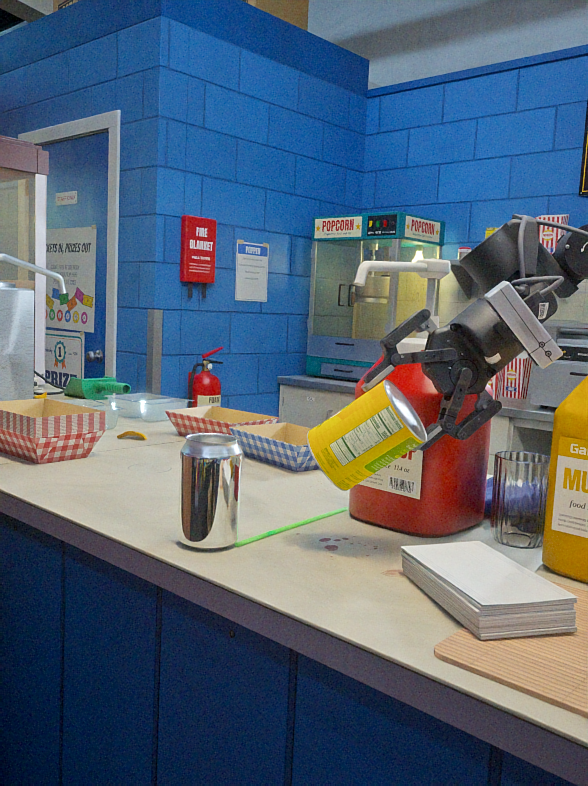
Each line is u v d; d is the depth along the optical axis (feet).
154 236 10.425
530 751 1.575
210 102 10.849
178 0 10.245
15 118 12.926
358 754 2.071
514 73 11.564
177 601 2.599
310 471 3.821
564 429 2.401
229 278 11.505
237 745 2.420
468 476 2.843
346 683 2.087
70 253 11.956
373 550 2.607
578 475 2.361
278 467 3.880
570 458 2.375
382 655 1.830
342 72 12.906
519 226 2.540
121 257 10.995
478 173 12.064
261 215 11.859
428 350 2.551
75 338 11.990
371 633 1.936
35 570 3.291
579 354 9.330
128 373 11.028
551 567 2.457
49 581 3.210
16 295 4.969
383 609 2.095
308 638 1.998
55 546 3.160
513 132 11.623
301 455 3.731
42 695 3.304
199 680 2.538
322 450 2.475
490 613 1.891
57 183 12.116
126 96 10.698
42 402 4.244
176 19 10.255
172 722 2.655
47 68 12.121
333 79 12.756
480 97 11.974
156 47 10.171
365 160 13.590
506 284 2.313
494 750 1.780
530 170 11.466
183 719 2.610
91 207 11.478
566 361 9.451
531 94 11.396
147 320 10.640
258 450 3.995
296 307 12.712
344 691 2.094
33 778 3.400
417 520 2.765
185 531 2.506
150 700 2.741
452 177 12.391
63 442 3.726
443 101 12.434
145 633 2.741
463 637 1.906
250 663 2.357
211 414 4.932
